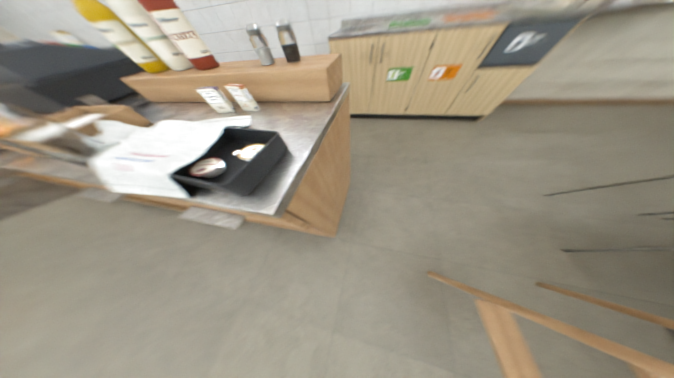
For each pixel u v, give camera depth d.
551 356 0.585
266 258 0.921
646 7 0.898
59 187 0.483
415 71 1.270
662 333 0.595
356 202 1.113
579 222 0.880
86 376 0.673
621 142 1.234
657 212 0.835
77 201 1.414
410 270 0.810
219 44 1.779
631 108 1.500
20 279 0.986
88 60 0.514
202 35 1.726
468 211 0.987
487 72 1.183
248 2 1.398
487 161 1.243
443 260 0.824
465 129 1.542
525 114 1.607
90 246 1.093
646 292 0.671
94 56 0.523
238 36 1.666
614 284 0.698
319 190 0.366
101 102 0.546
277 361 0.646
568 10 0.861
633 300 0.659
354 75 1.393
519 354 0.421
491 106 1.413
